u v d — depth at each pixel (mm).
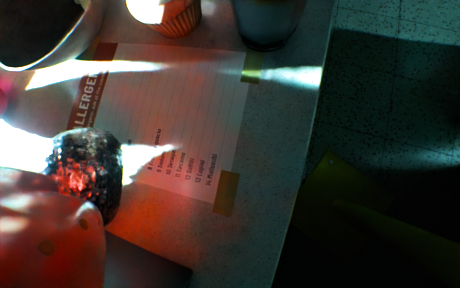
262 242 162
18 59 206
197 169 180
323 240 970
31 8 228
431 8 1025
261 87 180
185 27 185
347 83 1065
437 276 351
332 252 953
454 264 317
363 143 1009
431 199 904
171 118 192
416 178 933
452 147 915
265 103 178
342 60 1087
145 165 190
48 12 240
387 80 1025
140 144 194
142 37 213
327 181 1007
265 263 159
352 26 1102
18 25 221
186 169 182
